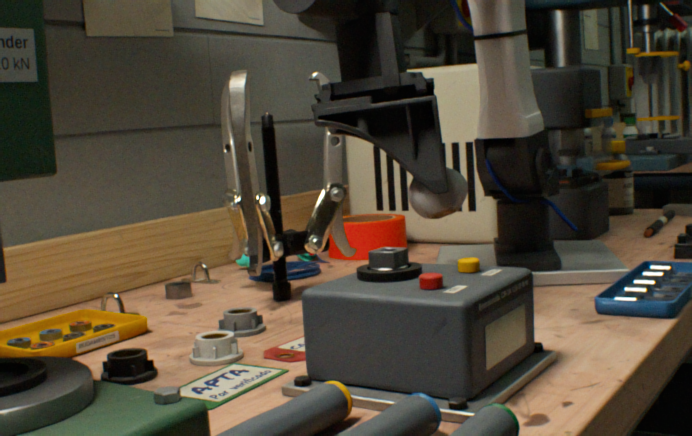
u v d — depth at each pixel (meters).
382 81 0.680
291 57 1.319
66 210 0.963
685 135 2.311
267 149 0.894
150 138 1.072
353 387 0.572
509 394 0.550
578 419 0.504
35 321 0.874
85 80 0.981
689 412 2.037
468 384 0.523
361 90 0.683
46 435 0.433
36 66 0.464
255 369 0.651
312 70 1.367
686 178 2.171
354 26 0.692
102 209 1.008
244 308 0.791
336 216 0.913
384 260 0.601
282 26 1.298
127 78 1.036
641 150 1.787
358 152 1.287
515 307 0.582
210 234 1.141
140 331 0.785
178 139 1.115
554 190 0.966
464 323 0.519
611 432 0.547
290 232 0.908
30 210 0.920
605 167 1.164
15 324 0.865
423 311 0.532
